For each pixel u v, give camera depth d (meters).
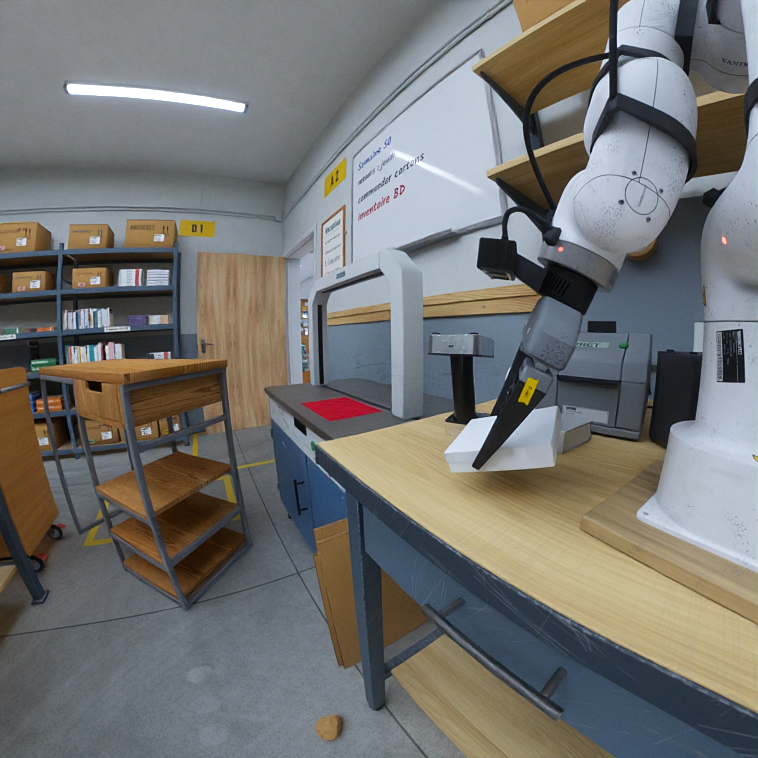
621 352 0.417
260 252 3.264
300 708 0.522
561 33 0.410
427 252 1.335
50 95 0.960
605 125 0.136
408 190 1.383
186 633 0.706
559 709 0.120
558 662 0.160
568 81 0.564
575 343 0.194
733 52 0.082
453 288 1.224
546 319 0.205
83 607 0.643
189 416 2.933
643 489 0.226
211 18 0.937
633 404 0.376
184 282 2.792
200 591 0.903
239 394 3.121
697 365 0.275
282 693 0.564
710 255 0.147
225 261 2.894
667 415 0.327
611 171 0.143
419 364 0.943
